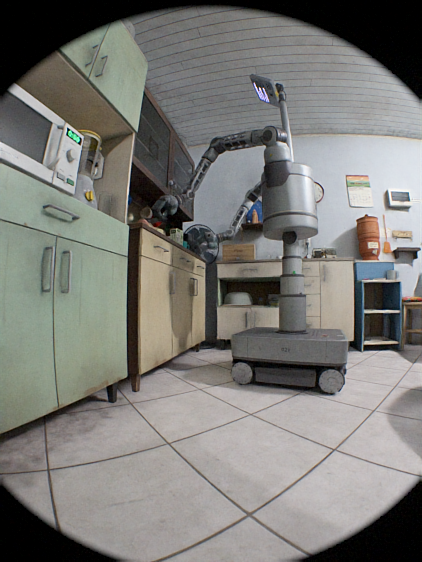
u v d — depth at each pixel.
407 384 1.088
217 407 1.031
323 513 0.392
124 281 1.073
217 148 1.638
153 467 0.596
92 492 0.460
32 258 0.607
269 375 1.251
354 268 2.218
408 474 0.439
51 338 0.671
